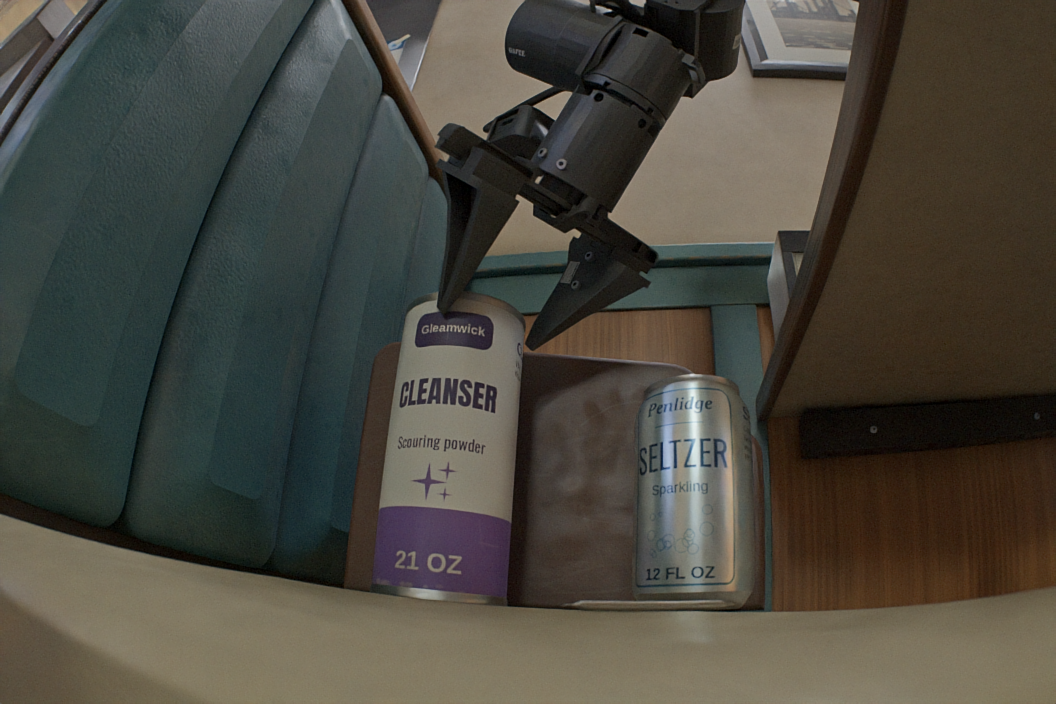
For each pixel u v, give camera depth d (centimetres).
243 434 39.7
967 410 67.0
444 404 32.2
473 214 29.8
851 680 6.9
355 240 59.2
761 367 80.9
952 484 68.1
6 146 22.1
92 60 24.1
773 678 7.5
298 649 8.8
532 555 37.5
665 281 89.4
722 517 27.5
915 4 20.6
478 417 32.4
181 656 8.1
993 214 33.8
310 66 48.3
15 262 20.6
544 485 39.2
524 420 41.4
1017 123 25.3
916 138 29.2
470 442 31.7
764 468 75.3
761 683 7.4
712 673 8.0
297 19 45.6
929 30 21.8
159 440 32.5
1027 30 19.0
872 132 29.0
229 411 38.3
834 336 54.5
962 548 64.1
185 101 32.0
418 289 75.7
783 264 69.4
